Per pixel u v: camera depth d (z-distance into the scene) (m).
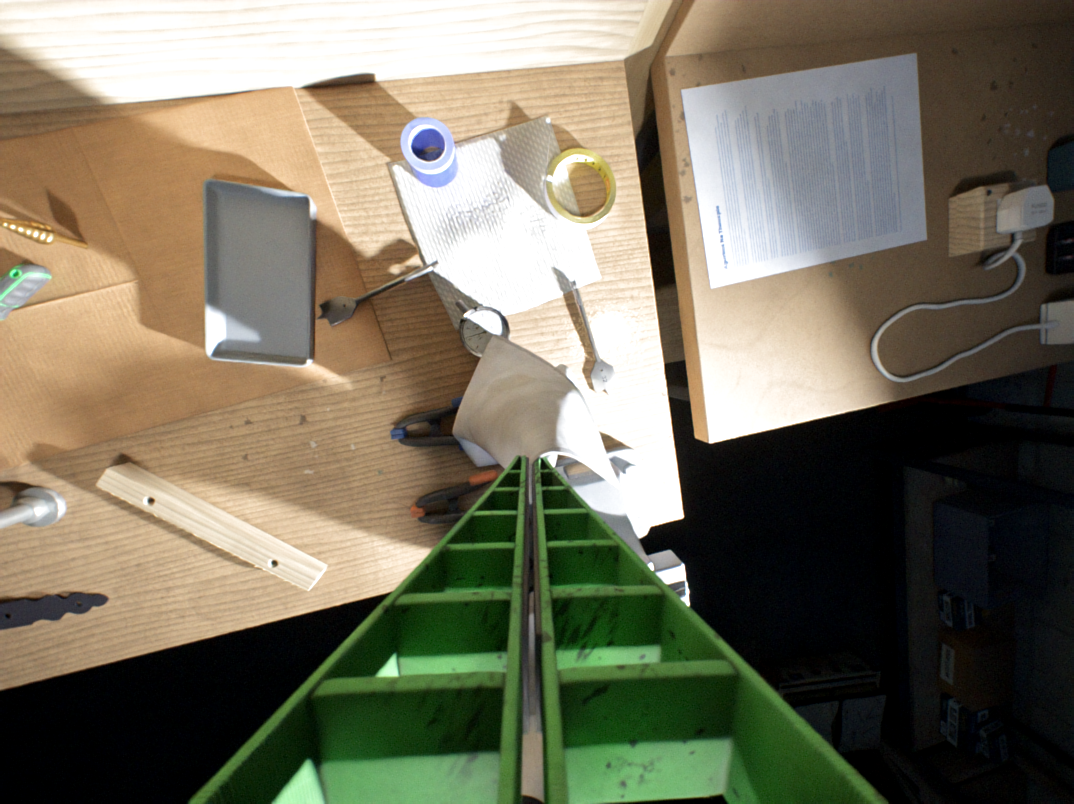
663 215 0.998
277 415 0.388
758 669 1.649
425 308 0.396
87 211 0.337
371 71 0.348
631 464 0.437
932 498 1.445
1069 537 1.394
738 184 0.429
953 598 1.464
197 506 0.376
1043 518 1.332
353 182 0.370
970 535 1.337
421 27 0.314
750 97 0.418
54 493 0.364
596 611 0.058
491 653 0.059
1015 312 0.512
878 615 1.713
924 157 0.461
